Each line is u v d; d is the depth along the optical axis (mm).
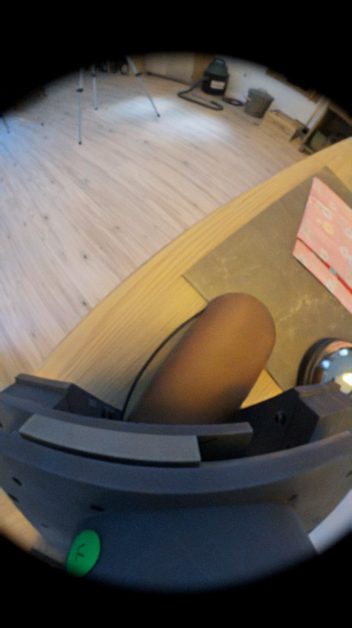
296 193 178
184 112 1103
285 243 169
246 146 1091
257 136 1121
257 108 1030
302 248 168
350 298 168
